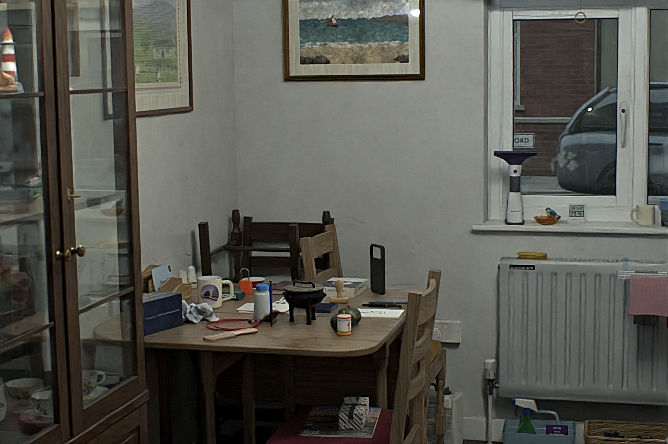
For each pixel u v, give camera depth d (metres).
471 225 4.730
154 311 3.495
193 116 4.469
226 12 4.796
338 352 3.262
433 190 4.751
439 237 4.770
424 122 4.725
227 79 4.824
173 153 4.285
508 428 4.669
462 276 4.766
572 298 4.555
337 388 4.253
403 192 4.783
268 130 4.894
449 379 4.835
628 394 4.548
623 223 4.674
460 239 4.749
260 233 4.911
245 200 4.959
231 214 4.904
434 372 4.402
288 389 4.254
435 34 4.668
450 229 4.754
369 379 4.218
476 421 4.813
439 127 4.712
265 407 5.041
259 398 4.334
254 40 4.860
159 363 3.936
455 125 4.695
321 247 4.519
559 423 4.624
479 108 4.662
